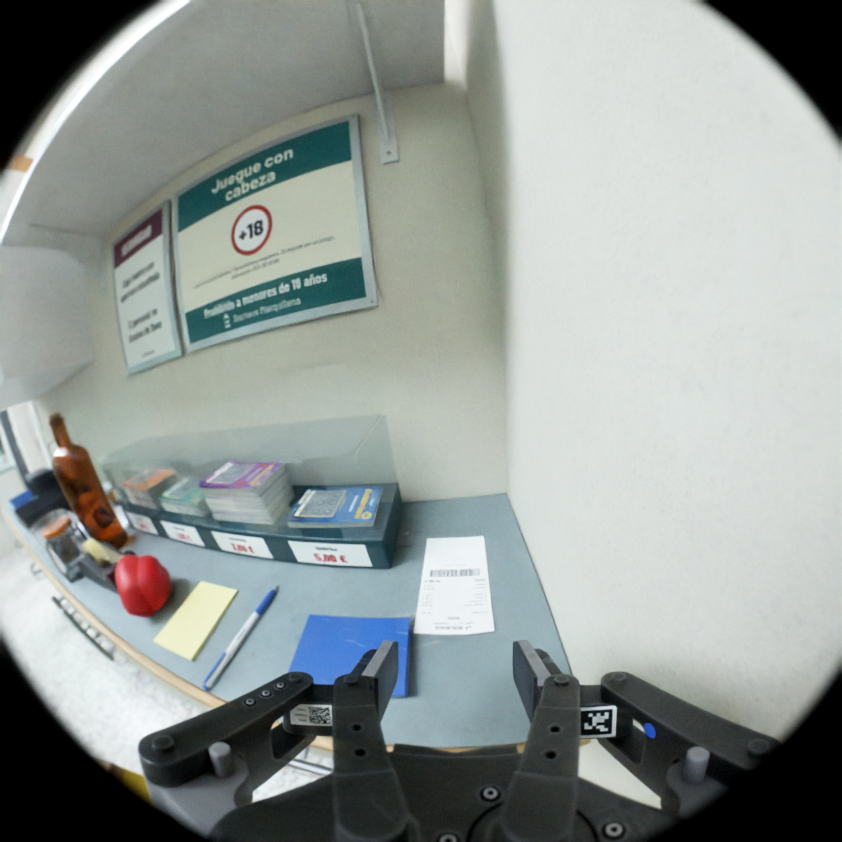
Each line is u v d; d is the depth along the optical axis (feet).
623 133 0.196
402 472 1.358
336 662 0.529
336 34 0.427
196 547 1.019
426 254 1.052
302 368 1.221
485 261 1.049
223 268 1.043
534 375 0.781
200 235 0.985
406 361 1.192
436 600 0.779
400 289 1.101
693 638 0.165
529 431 0.892
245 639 0.593
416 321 1.139
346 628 0.643
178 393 1.296
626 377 0.342
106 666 1.254
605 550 0.406
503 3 0.221
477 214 0.988
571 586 0.543
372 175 0.945
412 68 0.666
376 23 0.408
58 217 0.510
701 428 0.206
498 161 0.690
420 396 1.237
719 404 0.180
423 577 0.887
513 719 0.374
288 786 0.872
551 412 0.673
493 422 1.258
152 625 0.531
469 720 0.390
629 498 0.344
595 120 0.229
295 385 1.247
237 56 0.378
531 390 0.827
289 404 1.278
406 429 1.287
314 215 0.973
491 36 0.356
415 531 1.158
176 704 1.312
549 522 0.723
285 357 1.207
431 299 1.109
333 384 1.238
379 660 0.251
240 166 0.878
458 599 0.773
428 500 1.403
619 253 0.299
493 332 1.138
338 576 0.911
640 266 0.264
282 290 1.077
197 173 0.898
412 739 0.352
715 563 0.167
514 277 0.825
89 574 0.573
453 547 1.026
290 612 0.730
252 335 1.180
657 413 0.280
